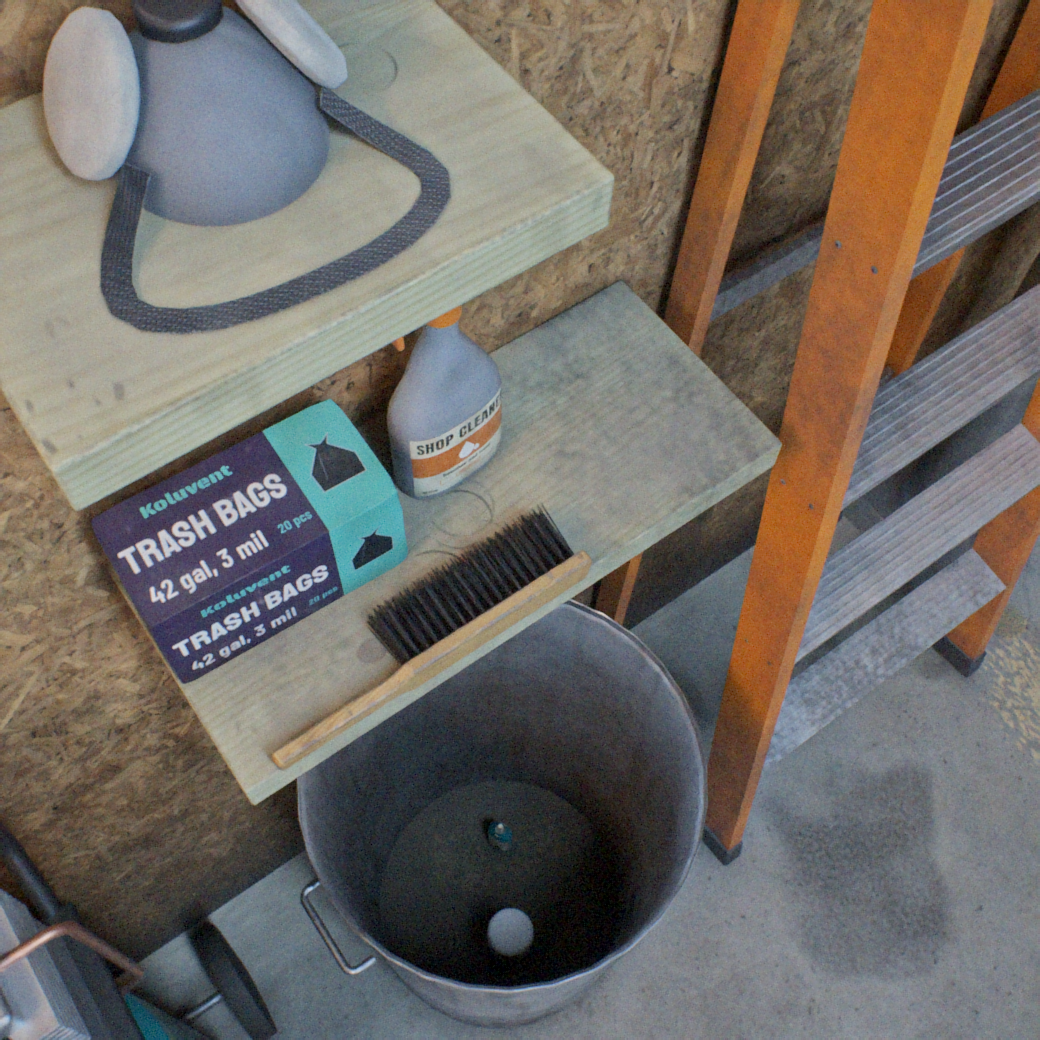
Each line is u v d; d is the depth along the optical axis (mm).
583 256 1105
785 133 1166
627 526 1036
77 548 963
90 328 564
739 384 1572
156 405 543
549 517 997
